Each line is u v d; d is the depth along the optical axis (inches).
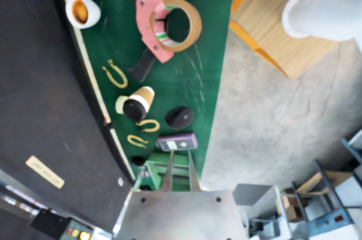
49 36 9.81
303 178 69.07
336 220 40.39
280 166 65.39
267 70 38.67
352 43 27.85
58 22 10.33
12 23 7.03
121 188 26.64
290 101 43.09
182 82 14.98
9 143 8.19
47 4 8.93
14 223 15.15
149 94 14.95
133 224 4.67
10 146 8.27
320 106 41.50
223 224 4.63
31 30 8.33
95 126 18.14
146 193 6.03
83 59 13.89
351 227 34.32
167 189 7.22
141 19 9.55
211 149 65.50
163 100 16.90
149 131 20.84
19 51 7.87
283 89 41.13
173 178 28.64
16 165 8.70
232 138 58.77
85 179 16.69
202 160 23.11
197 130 19.01
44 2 8.66
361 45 6.25
